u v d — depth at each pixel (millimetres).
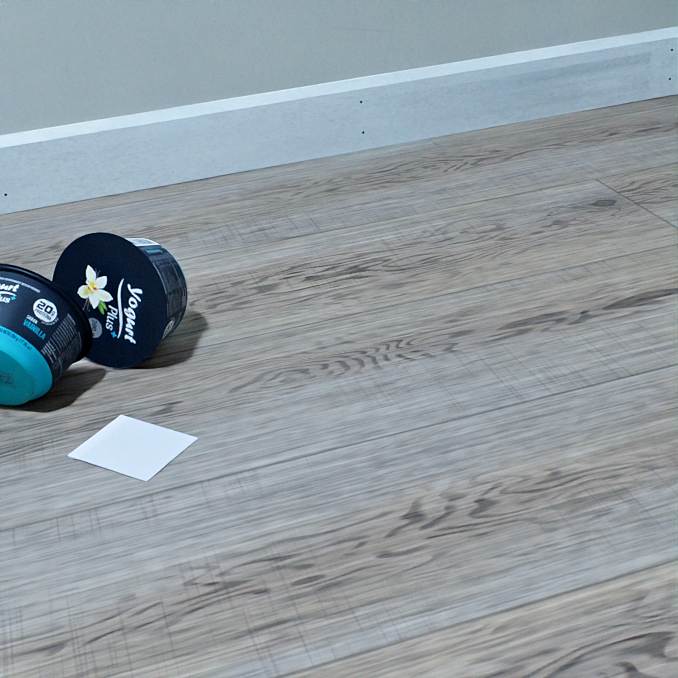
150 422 747
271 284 933
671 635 531
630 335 802
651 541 594
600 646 528
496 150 1201
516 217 1023
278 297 908
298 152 1212
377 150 1233
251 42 1151
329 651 539
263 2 1136
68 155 1133
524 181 1107
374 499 648
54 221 1112
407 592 573
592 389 739
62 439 736
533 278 902
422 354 802
